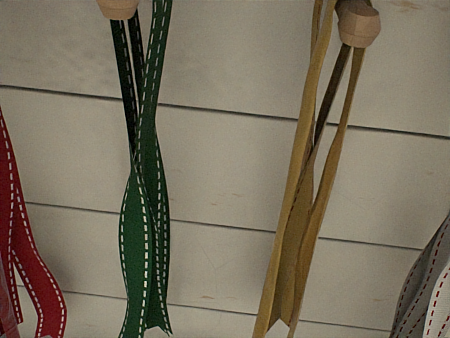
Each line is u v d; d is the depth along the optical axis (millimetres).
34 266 447
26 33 357
